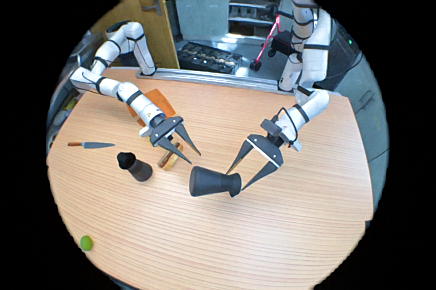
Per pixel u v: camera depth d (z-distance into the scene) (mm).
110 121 854
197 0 1989
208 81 966
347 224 577
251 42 2511
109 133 813
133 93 515
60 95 1243
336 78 1589
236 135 799
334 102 916
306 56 392
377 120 989
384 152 900
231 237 577
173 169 712
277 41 1847
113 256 531
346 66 1399
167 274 511
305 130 811
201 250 555
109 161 732
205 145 772
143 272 510
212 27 2336
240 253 548
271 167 446
